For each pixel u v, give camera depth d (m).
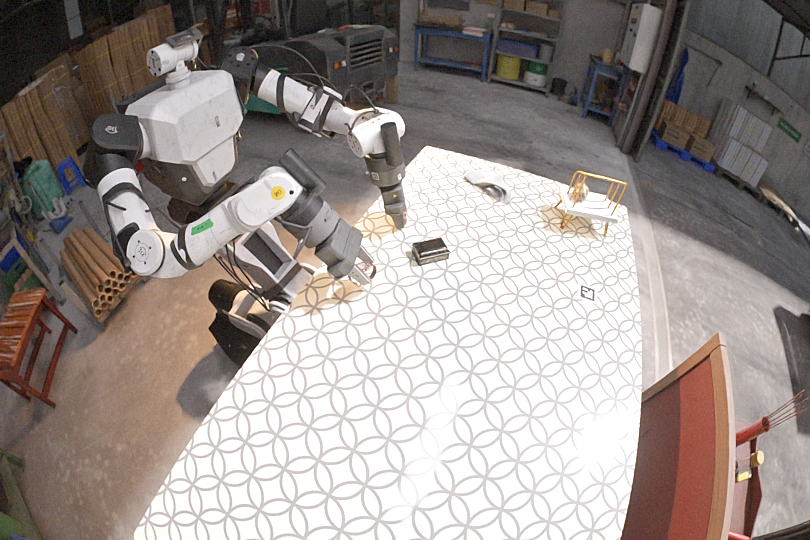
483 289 0.726
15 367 0.731
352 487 0.438
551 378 0.576
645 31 2.144
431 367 0.594
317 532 0.380
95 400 1.086
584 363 0.595
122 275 1.442
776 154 2.910
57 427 0.897
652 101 2.678
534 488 0.434
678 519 0.342
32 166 1.799
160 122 0.476
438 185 1.005
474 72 4.991
